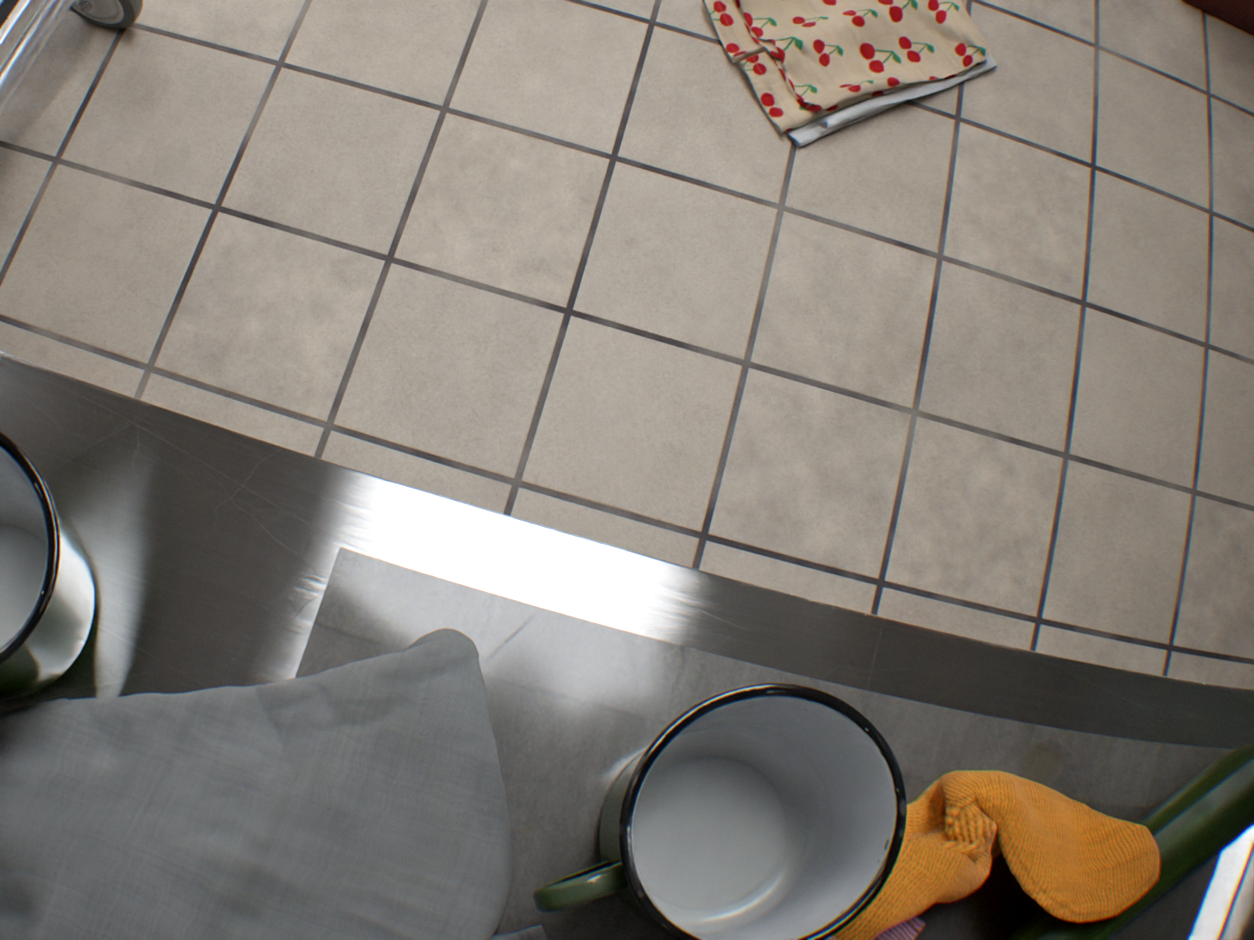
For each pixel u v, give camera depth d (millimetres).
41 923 369
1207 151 1673
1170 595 1396
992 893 428
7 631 458
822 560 1410
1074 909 374
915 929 413
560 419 1467
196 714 437
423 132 1611
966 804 406
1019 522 1435
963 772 424
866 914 384
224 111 1610
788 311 1535
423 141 1605
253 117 1609
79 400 500
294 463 494
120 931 377
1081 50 1728
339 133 1605
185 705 439
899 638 475
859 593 1395
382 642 467
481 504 1422
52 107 1603
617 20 1695
